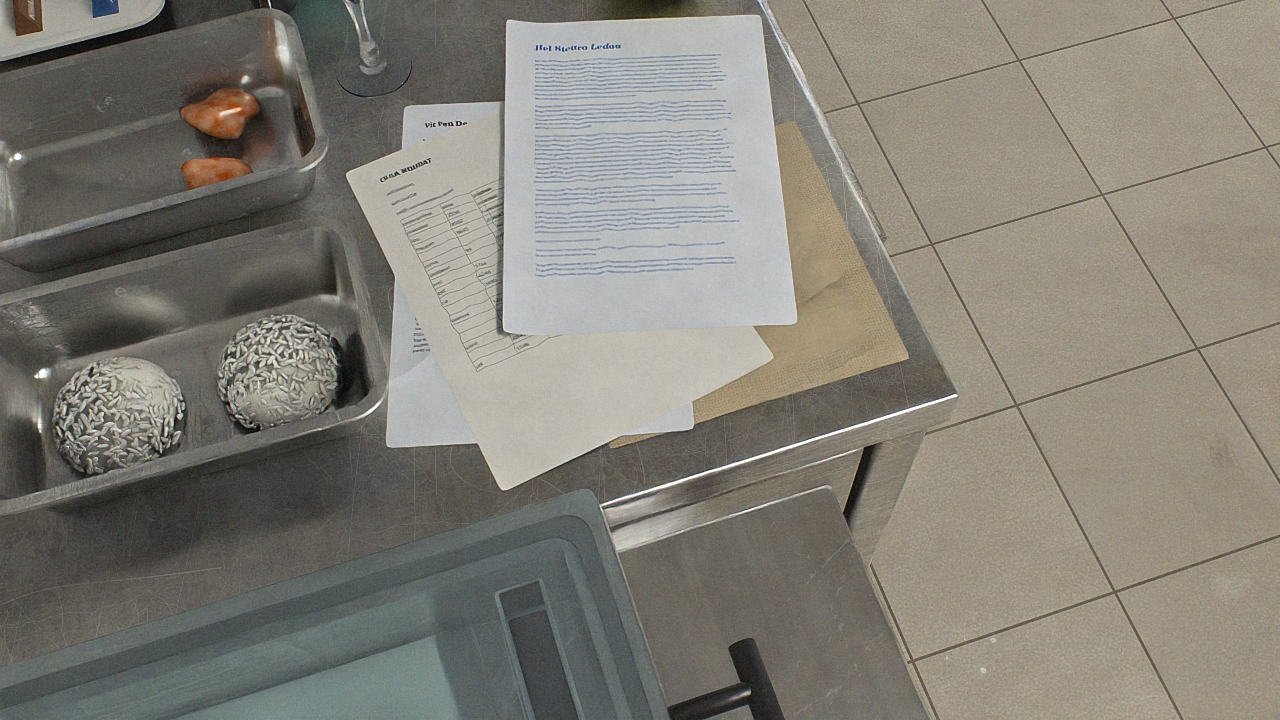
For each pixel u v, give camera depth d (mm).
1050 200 2057
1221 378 1898
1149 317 1950
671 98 1010
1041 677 1685
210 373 894
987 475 1826
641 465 858
